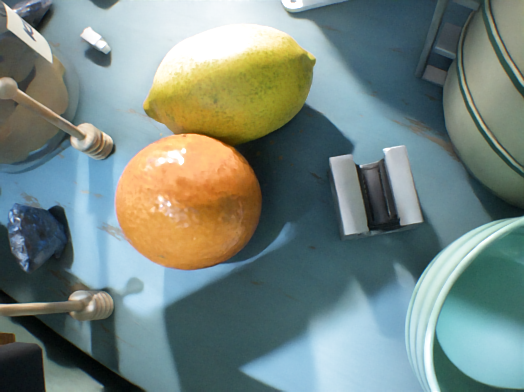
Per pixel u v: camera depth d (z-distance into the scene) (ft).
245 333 0.786
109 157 0.936
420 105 0.830
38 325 0.983
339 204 0.709
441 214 0.770
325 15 0.923
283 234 0.820
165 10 1.015
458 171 0.783
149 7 1.029
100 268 0.875
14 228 0.792
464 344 0.672
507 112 0.516
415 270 0.755
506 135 0.551
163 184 0.616
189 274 0.835
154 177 0.623
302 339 0.764
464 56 0.615
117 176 0.920
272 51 0.687
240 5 0.974
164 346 0.808
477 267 0.694
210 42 0.693
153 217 0.616
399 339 0.729
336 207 0.781
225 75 0.673
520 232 0.630
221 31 0.706
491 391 0.624
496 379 0.635
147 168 0.636
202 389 0.772
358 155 0.830
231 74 0.672
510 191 0.666
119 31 1.027
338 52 0.893
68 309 0.719
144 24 1.016
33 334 0.915
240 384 0.762
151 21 1.014
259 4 0.964
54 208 0.933
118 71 0.992
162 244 0.629
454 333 0.680
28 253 0.781
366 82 0.864
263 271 0.810
